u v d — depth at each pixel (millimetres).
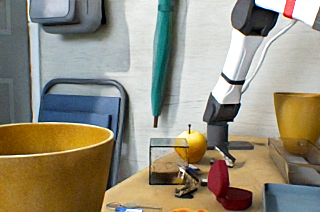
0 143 358
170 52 1208
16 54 1445
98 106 1335
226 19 1138
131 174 1354
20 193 247
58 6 1148
